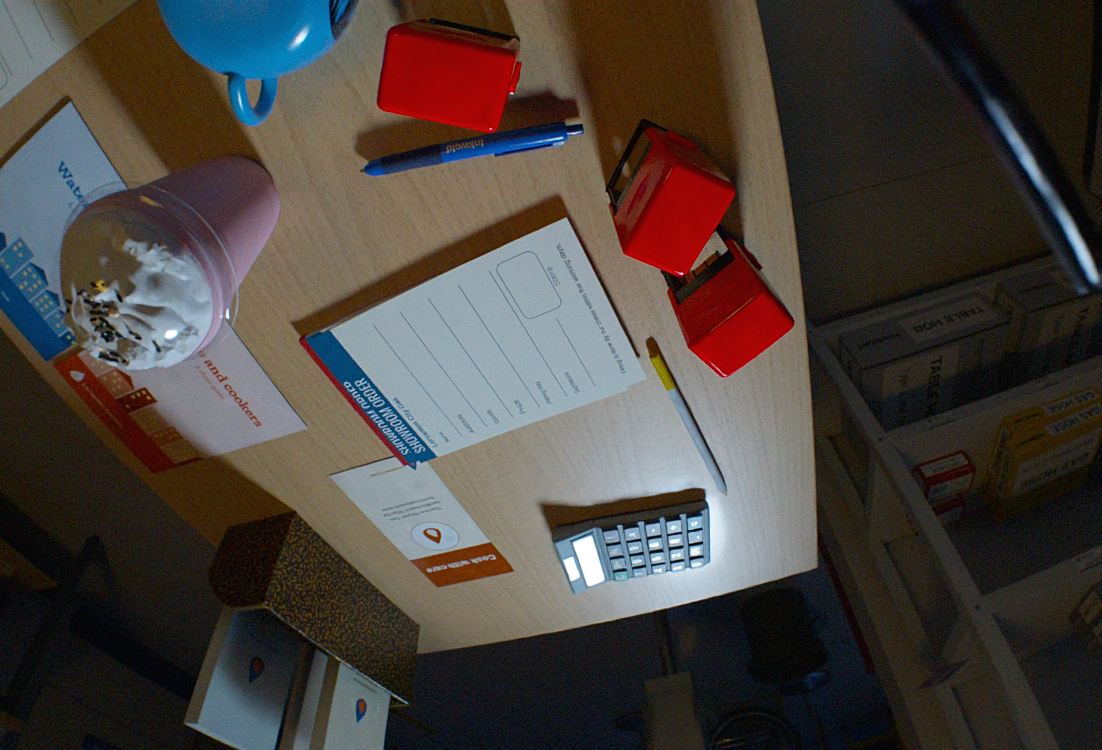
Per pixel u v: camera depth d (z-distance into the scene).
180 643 2.281
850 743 3.535
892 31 0.921
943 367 1.131
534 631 0.698
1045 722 0.512
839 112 1.025
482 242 0.367
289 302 0.382
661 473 0.518
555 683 2.579
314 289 0.378
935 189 1.132
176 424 0.443
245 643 0.463
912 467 0.982
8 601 1.620
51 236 0.324
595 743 3.305
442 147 0.316
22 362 1.234
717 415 0.477
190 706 0.389
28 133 0.278
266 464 0.482
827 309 1.319
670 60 0.303
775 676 2.084
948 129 1.045
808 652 2.083
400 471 0.494
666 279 0.377
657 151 0.271
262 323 0.391
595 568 0.578
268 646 0.490
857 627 1.291
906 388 1.161
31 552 1.808
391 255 0.367
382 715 0.557
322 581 0.526
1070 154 1.074
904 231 1.196
